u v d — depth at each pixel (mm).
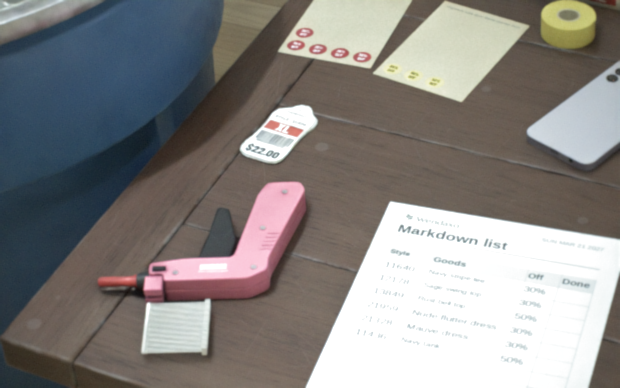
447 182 1467
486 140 1514
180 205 1458
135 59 1482
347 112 1559
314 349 1304
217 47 3091
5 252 1545
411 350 1297
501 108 1553
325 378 1276
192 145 1528
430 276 1367
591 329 1305
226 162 1506
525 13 1683
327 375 1279
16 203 1518
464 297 1344
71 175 1537
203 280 1343
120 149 1570
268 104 1575
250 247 1371
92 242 1422
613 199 1436
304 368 1287
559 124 1513
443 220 1424
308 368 1287
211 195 1467
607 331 1303
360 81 1599
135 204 1462
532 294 1342
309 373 1283
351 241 1408
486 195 1450
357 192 1462
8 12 1367
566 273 1361
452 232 1411
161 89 1531
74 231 1573
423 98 1571
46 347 1318
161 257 1402
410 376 1274
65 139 1462
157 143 1619
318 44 1652
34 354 1320
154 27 1491
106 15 1431
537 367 1274
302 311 1340
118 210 1456
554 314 1322
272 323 1331
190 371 1290
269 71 1620
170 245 1415
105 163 1561
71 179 1539
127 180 1596
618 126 1506
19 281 1571
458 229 1413
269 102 1578
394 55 1631
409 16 1690
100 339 1323
